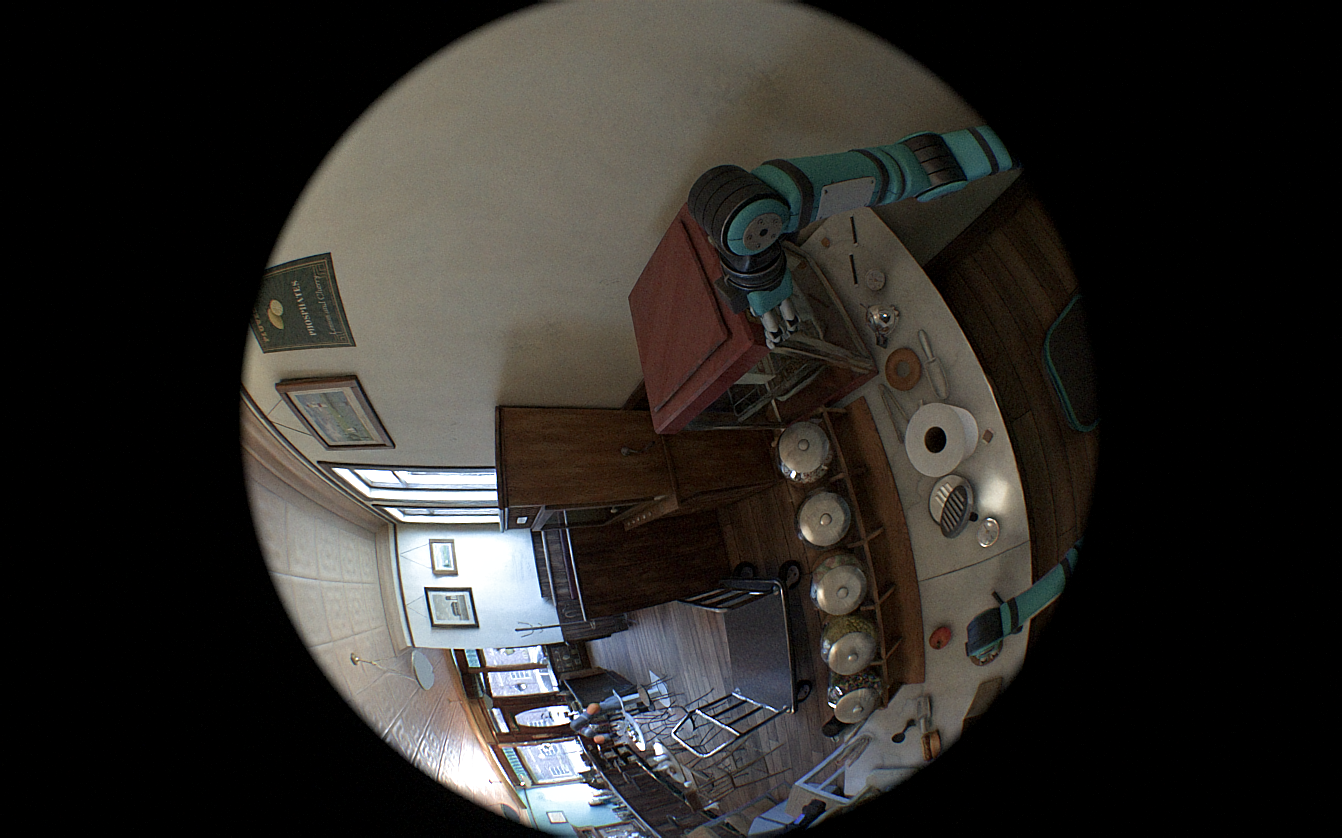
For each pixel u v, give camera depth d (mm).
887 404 708
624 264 928
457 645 3163
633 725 2624
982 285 934
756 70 398
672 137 571
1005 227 706
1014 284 760
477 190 557
